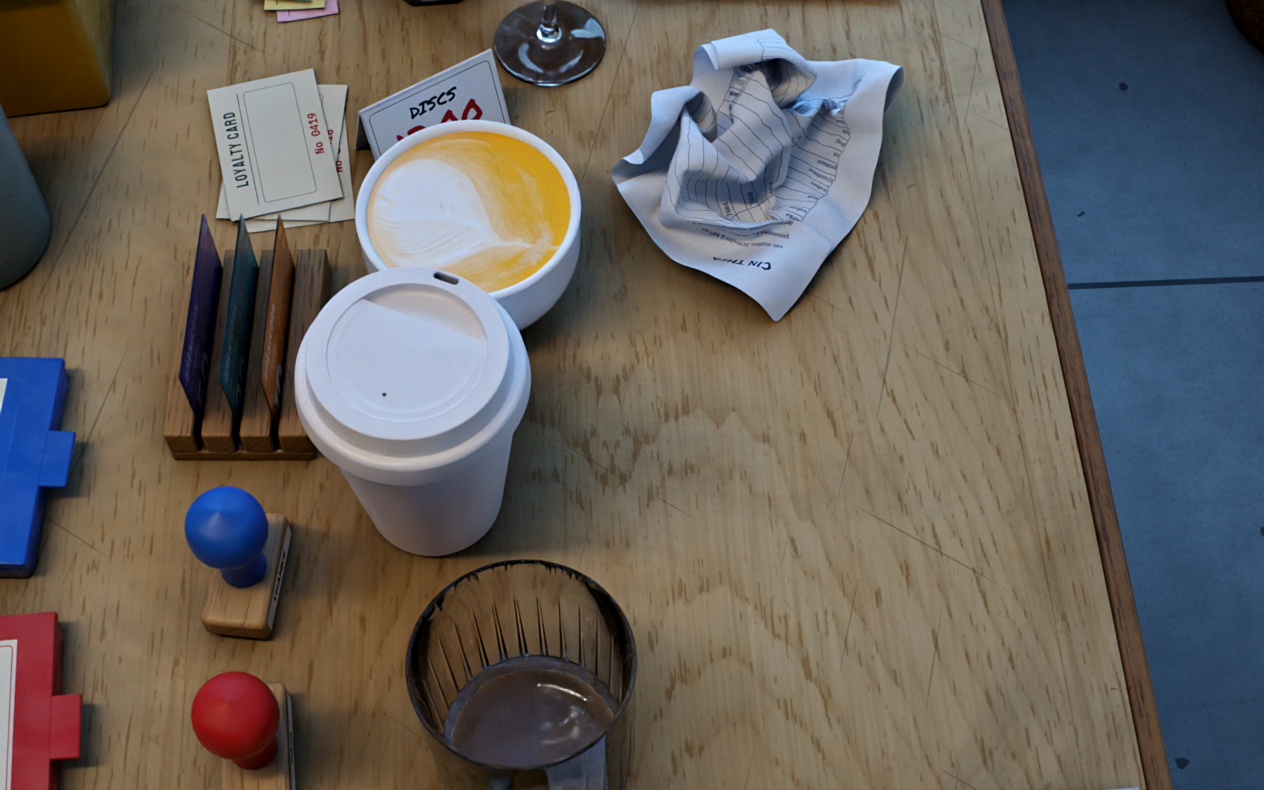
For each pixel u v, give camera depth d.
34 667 0.703
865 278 0.825
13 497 0.742
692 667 0.726
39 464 0.750
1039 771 0.705
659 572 0.747
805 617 0.738
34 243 0.812
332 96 0.873
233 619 0.714
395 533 0.725
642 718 0.714
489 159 0.784
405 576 0.745
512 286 0.747
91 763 0.700
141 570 0.744
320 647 0.728
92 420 0.781
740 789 0.700
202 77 0.881
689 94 0.819
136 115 0.869
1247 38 2.091
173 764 0.701
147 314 0.809
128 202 0.841
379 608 0.737
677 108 0.812
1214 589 1.723
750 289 0.799
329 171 0.848
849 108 0.834
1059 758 0.708
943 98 0.881
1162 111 2.030
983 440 0.782
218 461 0.771
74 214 0.838
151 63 0.886
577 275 0.823
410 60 0.888
